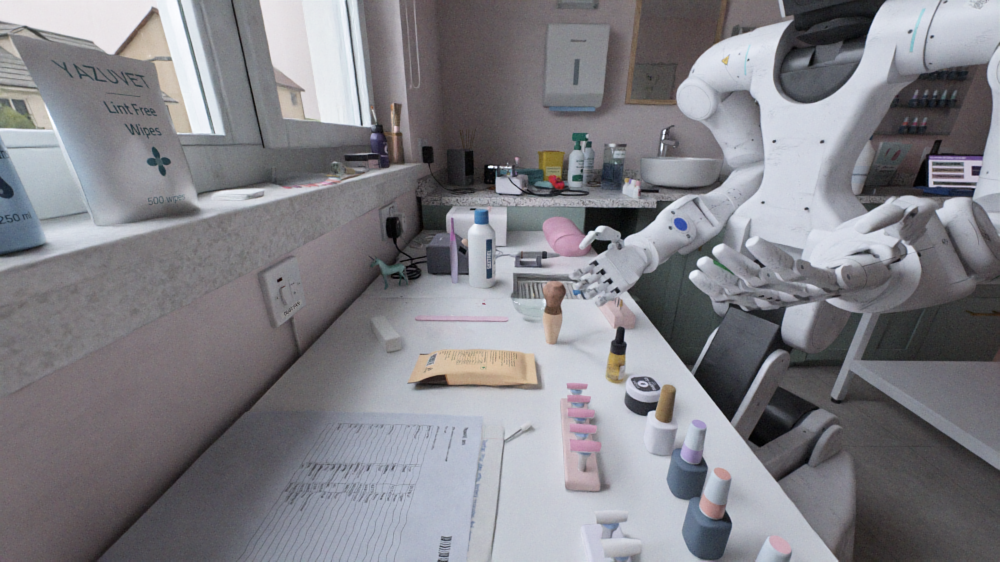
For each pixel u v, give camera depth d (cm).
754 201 72.3
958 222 35.5
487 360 53.5
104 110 33.7
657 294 176.3
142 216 37.1
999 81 44.3
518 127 198.0
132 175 35.6
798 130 62.6
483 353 55.2
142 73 38.5
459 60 186.5
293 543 31.2
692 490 35.3
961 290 32.7
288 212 53.7
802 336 68.8
